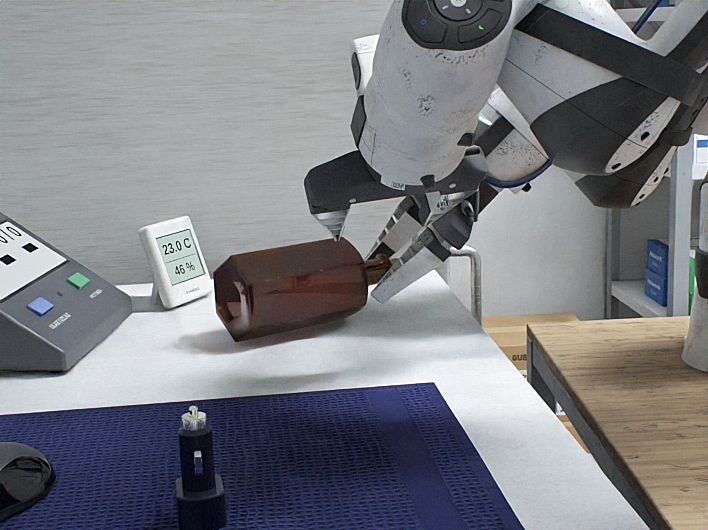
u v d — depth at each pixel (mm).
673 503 950
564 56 735
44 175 1319
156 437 794
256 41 1311
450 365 940
